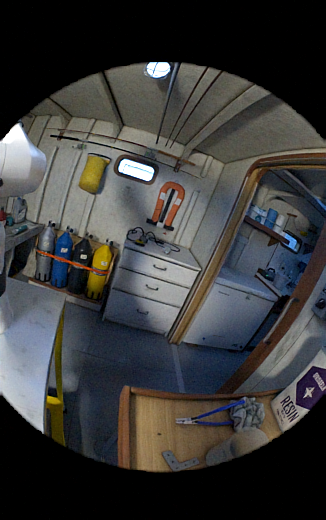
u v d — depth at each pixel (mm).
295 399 335
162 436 277
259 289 1884
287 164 982
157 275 1701
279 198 2069
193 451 249
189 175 1923
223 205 1673
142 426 290
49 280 1929
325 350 337
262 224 1890
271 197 1948
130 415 308
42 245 1687
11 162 204
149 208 2033
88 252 1796
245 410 342
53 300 490
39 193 1778
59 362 630
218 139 1281
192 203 2002
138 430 278
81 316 1805
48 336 373
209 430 312
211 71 440
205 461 222
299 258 2430
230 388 828
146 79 648
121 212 2022
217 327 1947
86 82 696
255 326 2009
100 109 1248
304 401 301
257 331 2053
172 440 272
